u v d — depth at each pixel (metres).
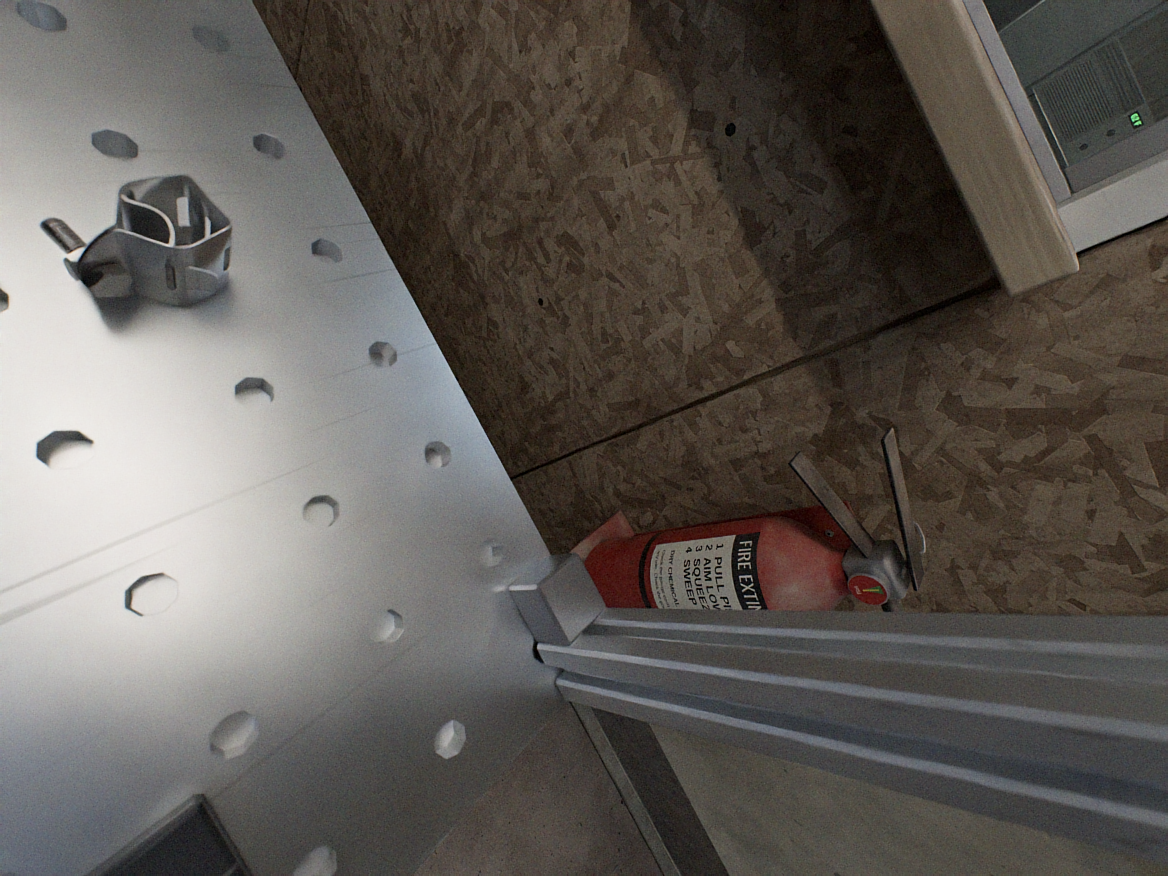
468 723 0.192
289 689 0.161
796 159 0.376
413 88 0.634
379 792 0.168
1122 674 0.090
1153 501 0.316
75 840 0.125
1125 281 0.288
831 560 0.395
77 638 0.135
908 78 0.257
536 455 0.768
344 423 0.195
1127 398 0.306
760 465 0.502
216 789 0.144
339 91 0.747
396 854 0.166
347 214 0.221
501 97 0.544
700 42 0.390
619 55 0.437
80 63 0.174
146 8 0.193
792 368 0.443
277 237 0.199
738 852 0.981
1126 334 0.295
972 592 0.411
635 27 0.419
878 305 0.377
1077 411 0.323
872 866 0.740
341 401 0.197
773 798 0.838
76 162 0.165
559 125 0.507
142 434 0.156
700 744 0.924
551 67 0.488
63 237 0.141
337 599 0.176
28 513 0.136
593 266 0.548
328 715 0.165
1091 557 0.348
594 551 0.612
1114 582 0.345
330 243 0.215
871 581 0.359
